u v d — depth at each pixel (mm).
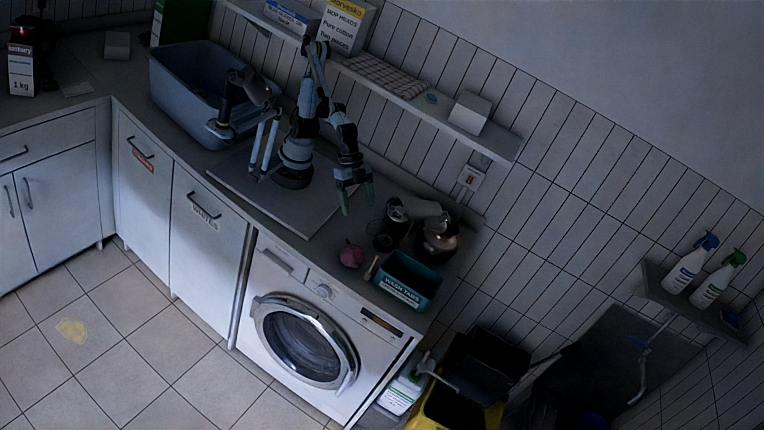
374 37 1565
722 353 1232
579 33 1286
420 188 1652
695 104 1194
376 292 1157
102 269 1599
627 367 1523
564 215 1468
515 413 1652
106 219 1622
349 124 1112
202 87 1690
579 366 1611
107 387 1169
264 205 1255
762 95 1092
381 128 1661
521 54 1379
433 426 1353
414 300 1132
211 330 1640
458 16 1425
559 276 1540
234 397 1418
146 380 1289
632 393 1546
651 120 1266
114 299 1512
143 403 1200
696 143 1222
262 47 1785
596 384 1604
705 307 1203
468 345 1536
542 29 1329
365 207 1478
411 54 1528
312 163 1549
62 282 1420
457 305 1766
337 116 1136
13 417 808
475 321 1755
